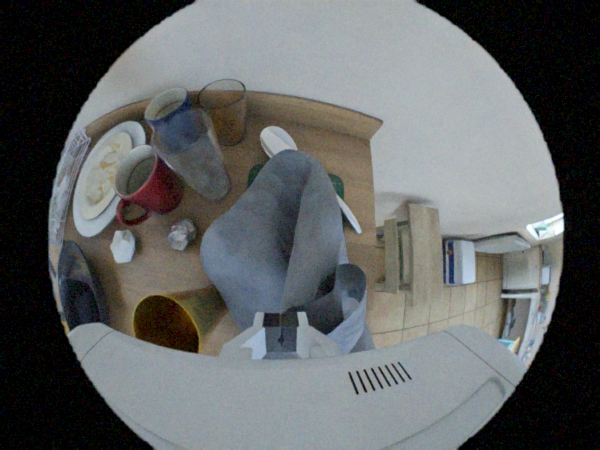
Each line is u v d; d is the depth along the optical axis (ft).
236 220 0.599
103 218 0.619
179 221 0.729
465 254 3.677
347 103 0.897
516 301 5.276
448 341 0.176
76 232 0.585
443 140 1.014
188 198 0.842
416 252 1.906
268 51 0.573
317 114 0.966
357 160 1.101
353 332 0.413
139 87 0.550
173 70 0.551
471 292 5.015
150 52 0.330
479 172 1.229
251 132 0.978
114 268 0.674
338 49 0.552
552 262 2.519
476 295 5.084
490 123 0.646
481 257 5.455
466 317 4.799
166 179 0.637
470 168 1.224
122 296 0.664
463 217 2.537
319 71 0.695
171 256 0.779
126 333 0.627
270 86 0.800
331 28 0.437
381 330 4.016
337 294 0.432
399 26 0.335
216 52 0.527
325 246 0.519
